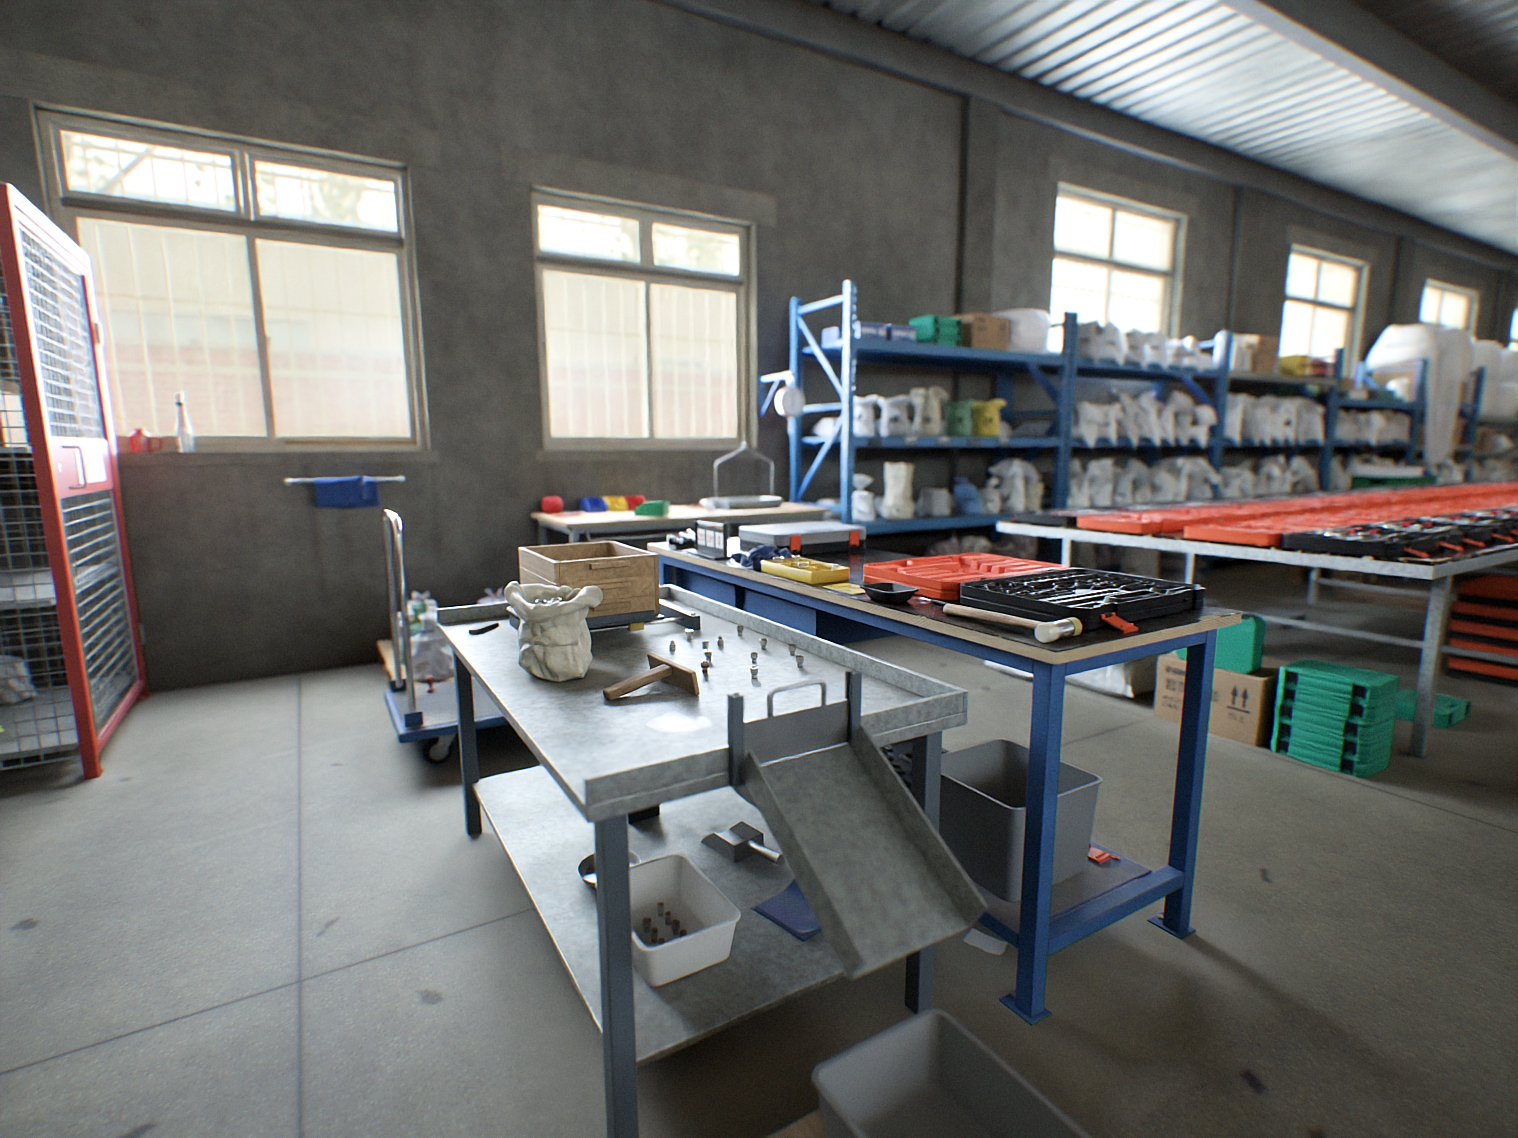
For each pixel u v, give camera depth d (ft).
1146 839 7.010
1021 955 4.816
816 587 6.284
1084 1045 4.598
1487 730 9.639
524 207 13.244
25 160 10.005
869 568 6.405
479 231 12.928
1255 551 8.891
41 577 9.679
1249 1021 4.782
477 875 6.482
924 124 17.407
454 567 13.467
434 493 13.131
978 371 18.979
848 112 16.331
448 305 12.839
